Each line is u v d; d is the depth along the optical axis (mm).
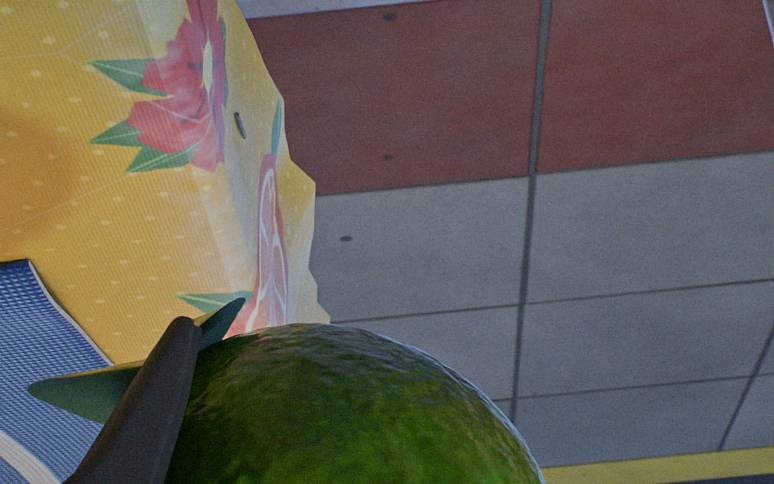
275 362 163
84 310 292
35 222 259
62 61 217
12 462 362
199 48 229
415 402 158
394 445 153
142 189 252
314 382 159
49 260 272
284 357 164
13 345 300
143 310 294
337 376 160
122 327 300
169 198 255
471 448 156
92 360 310
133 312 294
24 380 317
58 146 237
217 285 287
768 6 837
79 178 247
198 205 258
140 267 277
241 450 153
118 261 274
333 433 153
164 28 213
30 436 347
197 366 169
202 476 153
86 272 277
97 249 269
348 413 155
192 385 165
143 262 275
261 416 156
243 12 1450
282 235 345
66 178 246
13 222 258
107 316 295
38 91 223
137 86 224
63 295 285
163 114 231
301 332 171
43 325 291
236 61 288
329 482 149
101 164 243
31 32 210
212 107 242
